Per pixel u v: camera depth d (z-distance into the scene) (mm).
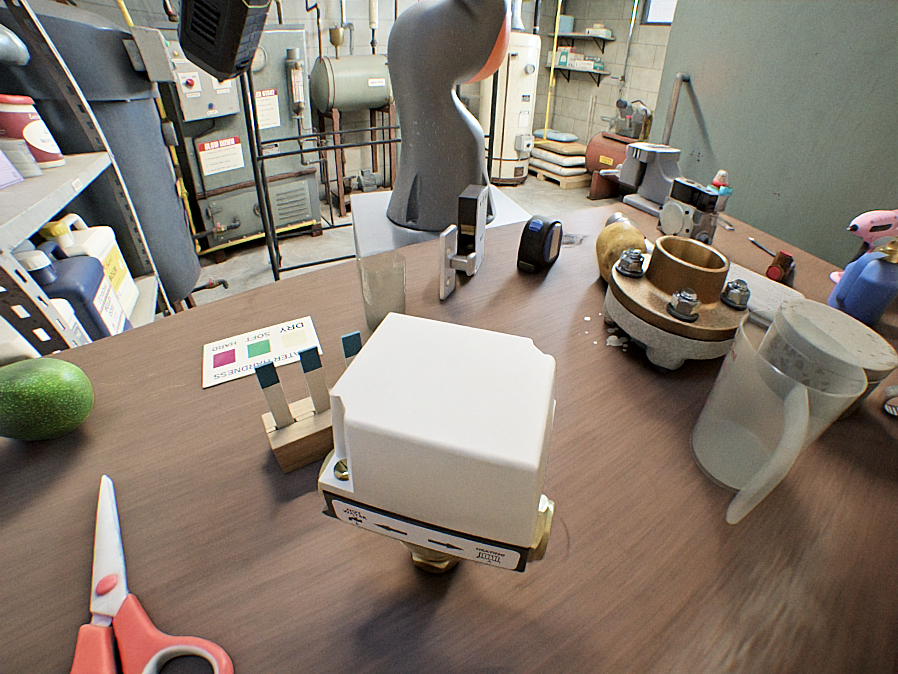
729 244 687
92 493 231
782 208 900
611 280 396
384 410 131
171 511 230
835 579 212
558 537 244
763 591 207
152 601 184
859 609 198
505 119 3456
